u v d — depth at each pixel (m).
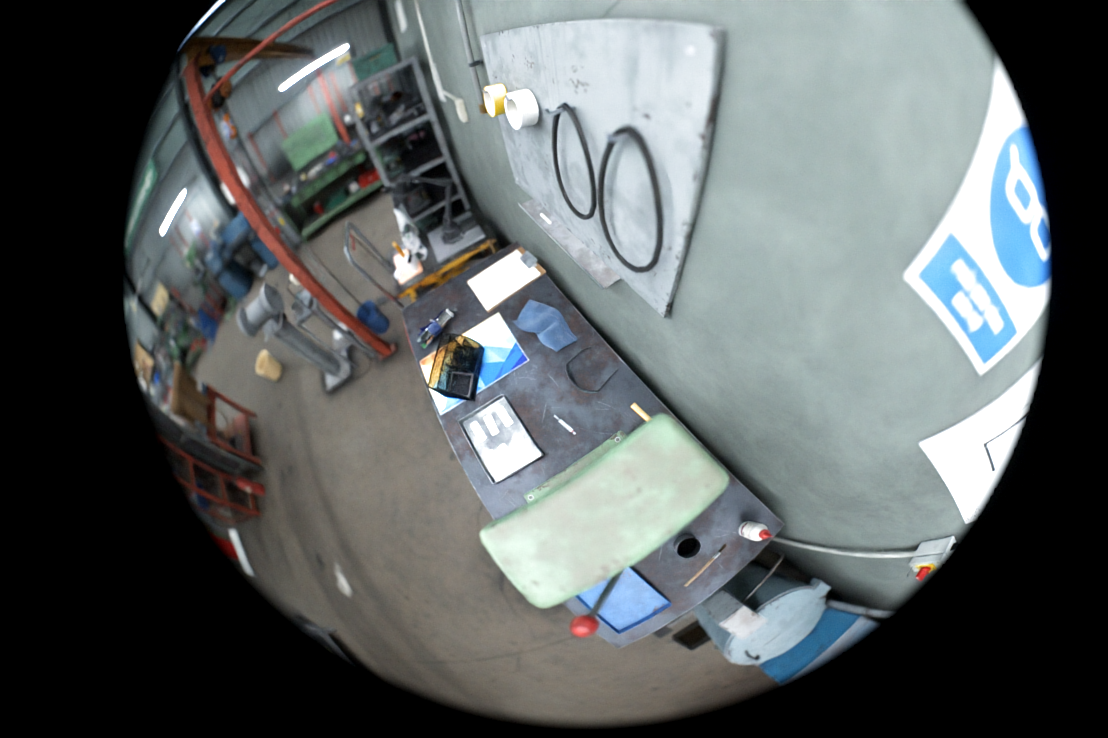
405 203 2.383
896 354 0.203
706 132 0.318
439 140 1.945
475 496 1.265
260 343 1.939
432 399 0.921
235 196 0.602
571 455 0.788
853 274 0.241
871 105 0.139
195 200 1.269
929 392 0.150
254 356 1.805
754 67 0.224
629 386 0.929
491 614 0.690
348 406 1.598
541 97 0.589
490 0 0.517
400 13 1.597
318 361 1.555
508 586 0.862
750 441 0.619
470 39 0.753
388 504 1.142
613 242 0.689
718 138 0.324
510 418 0.872
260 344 1.930
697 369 0.691
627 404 0.888
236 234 2.266
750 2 0.171
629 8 0.289
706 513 0.610
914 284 0.163
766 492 0.659
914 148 0.118
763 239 0.347
